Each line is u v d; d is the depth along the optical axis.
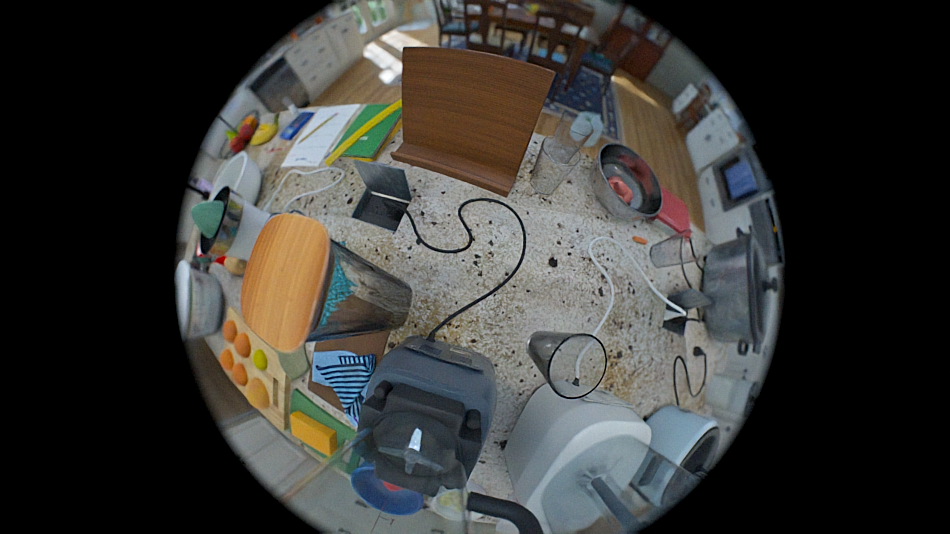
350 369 0.320
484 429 0.182
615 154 0.381
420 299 0.361
